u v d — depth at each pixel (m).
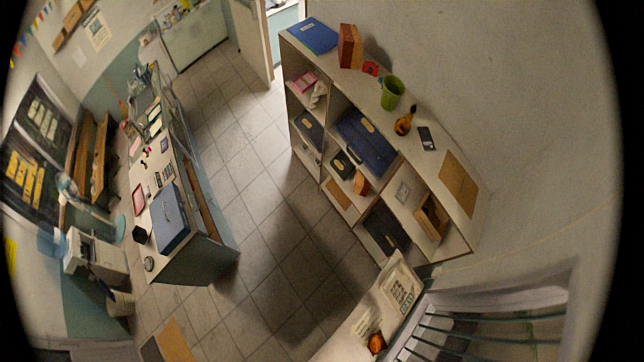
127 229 1.703
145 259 0.772
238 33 2.479
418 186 1.064
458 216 0.619
